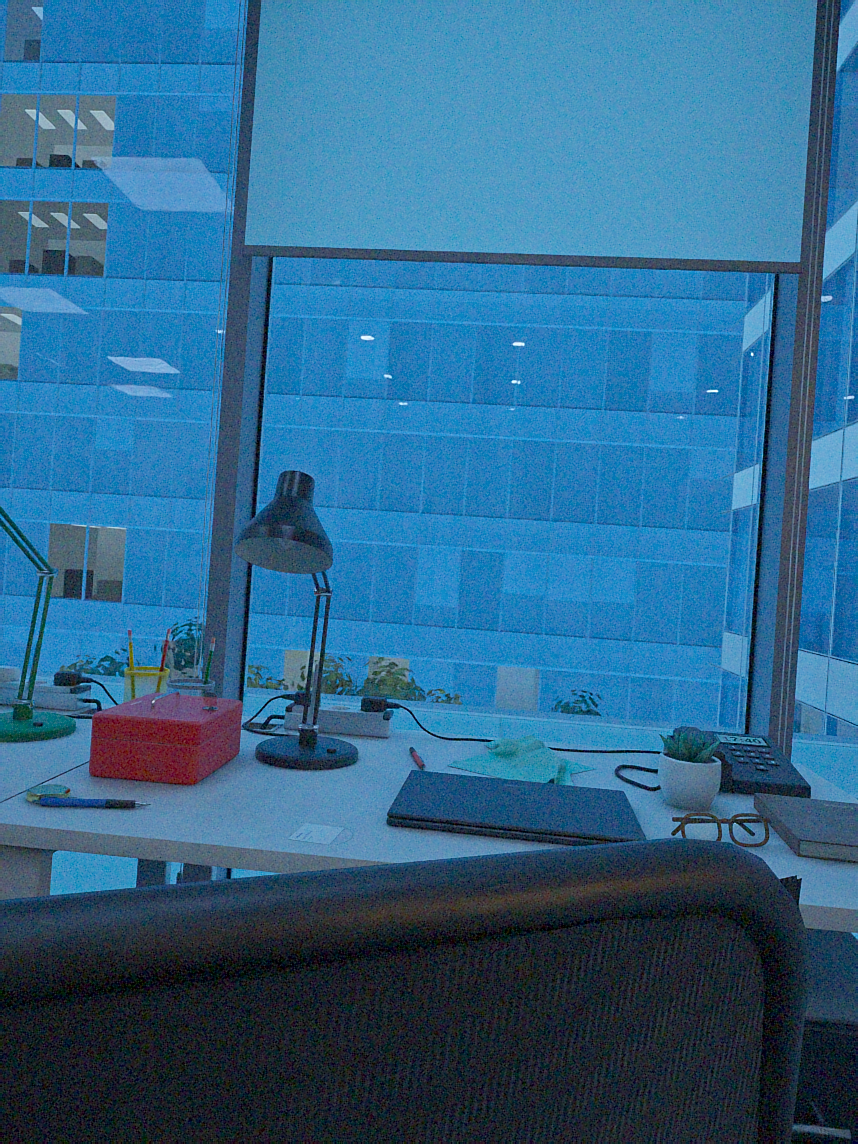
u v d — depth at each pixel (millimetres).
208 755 1127
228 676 1935
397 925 200
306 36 1865
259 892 192
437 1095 210
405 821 970
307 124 1863
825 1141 837
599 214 1801
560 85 1811
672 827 1045
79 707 1538
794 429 1788
